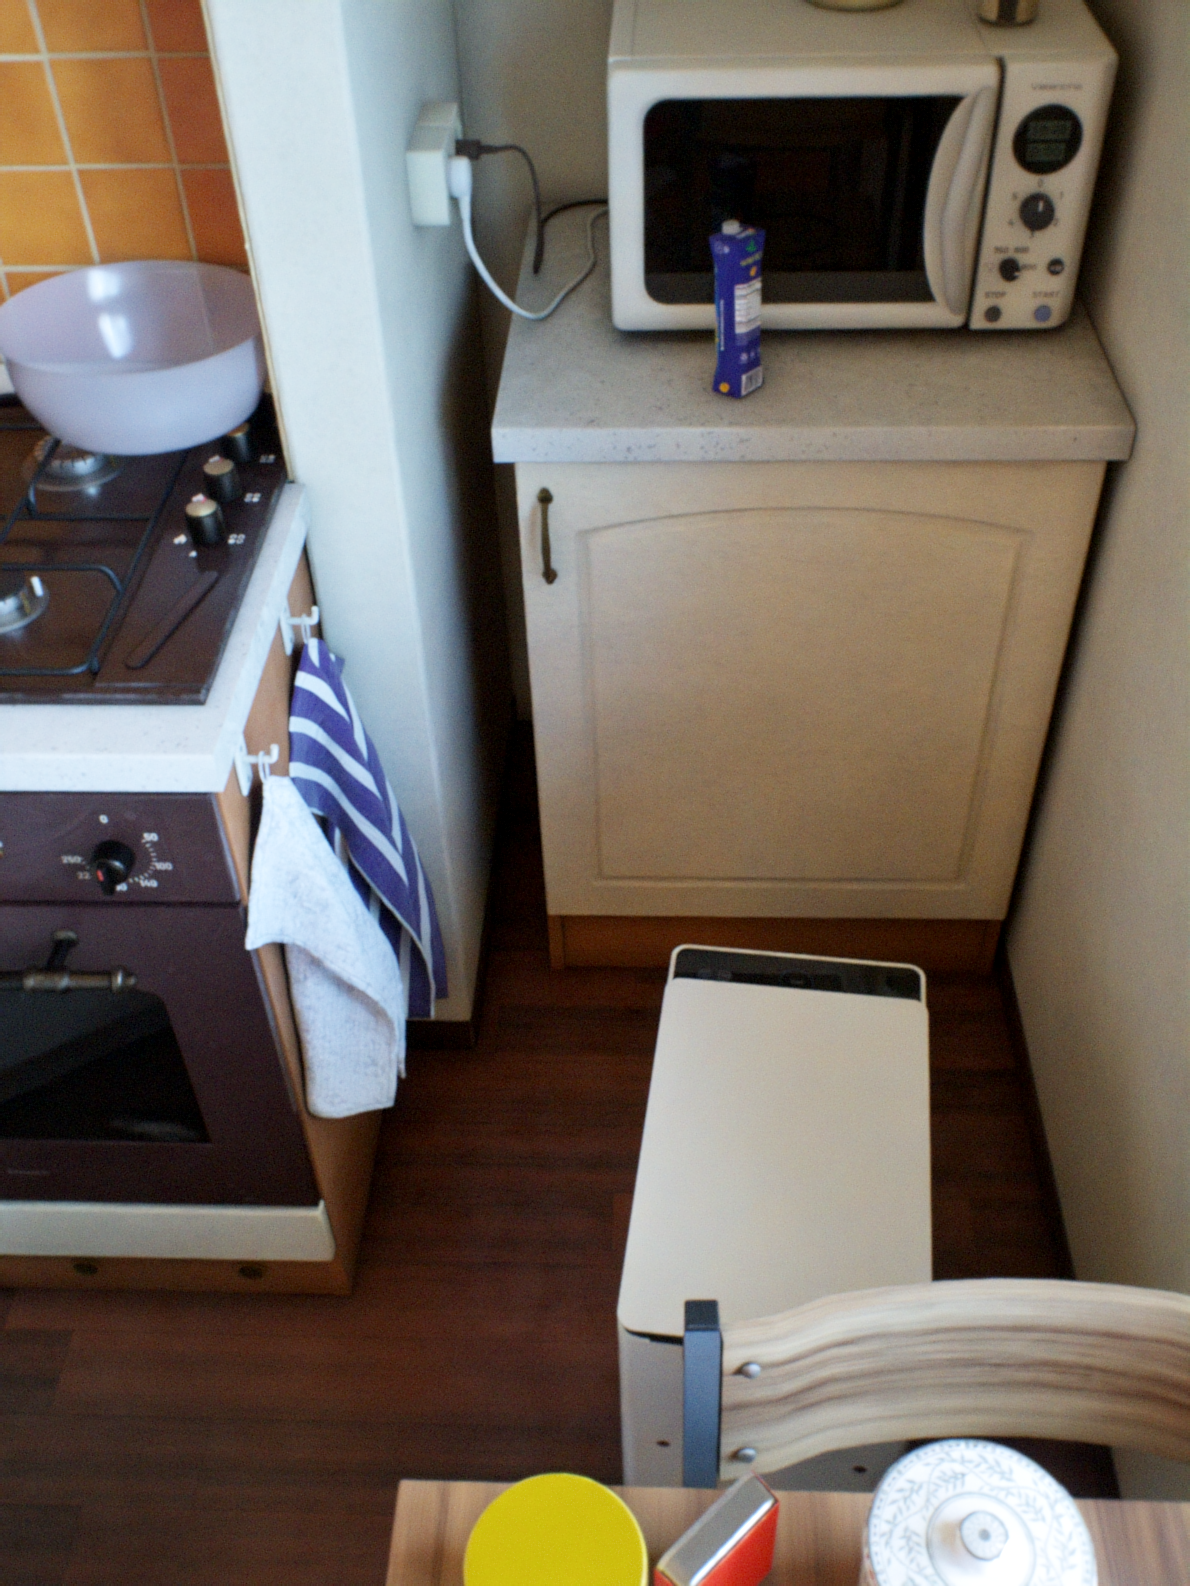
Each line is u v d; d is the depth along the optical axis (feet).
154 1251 5.574
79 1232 5.506
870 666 5.722
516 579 7.748
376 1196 6.187
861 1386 3.053
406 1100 6.531
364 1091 5.155
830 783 6.123
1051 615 5.534
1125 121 5.129
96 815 4.114
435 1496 2.860
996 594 5.483
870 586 5.481
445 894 6.086
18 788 3.981
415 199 4.975
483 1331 5.746
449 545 5.899
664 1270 4.216
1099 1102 5.352
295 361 4.561
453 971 6.398
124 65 4.621
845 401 5.139
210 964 4.499
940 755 6.002
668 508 5.295
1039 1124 6.159
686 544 5.392
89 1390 5.615
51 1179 5.299
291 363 4.566
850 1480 4.508
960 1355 3.031
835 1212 4.335
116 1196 5.356
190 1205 5.403
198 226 4.947
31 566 4.262
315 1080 5.013
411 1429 5.477
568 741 6.027
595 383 5.277
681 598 5.548
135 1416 5.538
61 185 4.873
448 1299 5.845
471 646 6.560
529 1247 6.000
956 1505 2.390
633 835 6.360
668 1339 4.103
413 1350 5.697
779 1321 2.900
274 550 4.566
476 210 6.486
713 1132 4.544
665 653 5.718
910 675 5.743
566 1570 2.462
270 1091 4.908
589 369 5.353
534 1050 6.709
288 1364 5.669
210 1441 5.463
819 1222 4.313
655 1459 4.600
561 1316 5.782
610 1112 6.458
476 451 6.679
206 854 4.199
